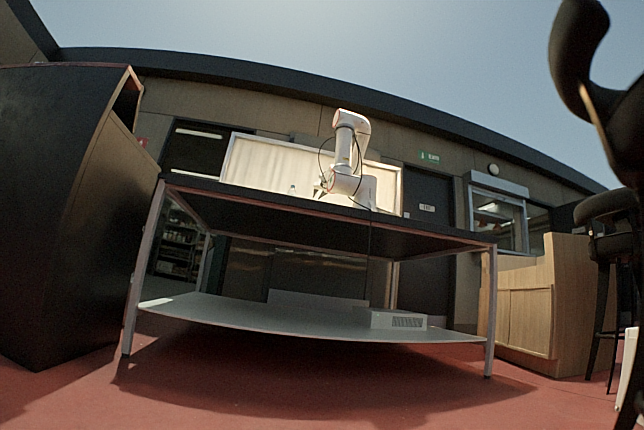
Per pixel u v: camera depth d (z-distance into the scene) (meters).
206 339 1.477
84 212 0.741
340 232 1.662
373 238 1.709
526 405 0.745
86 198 0.742
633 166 0.265
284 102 2.999
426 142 3.228
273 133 2.864
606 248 0.854
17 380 0.411
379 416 0.766
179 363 0.991
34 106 0.692
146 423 0.506
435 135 3.286
